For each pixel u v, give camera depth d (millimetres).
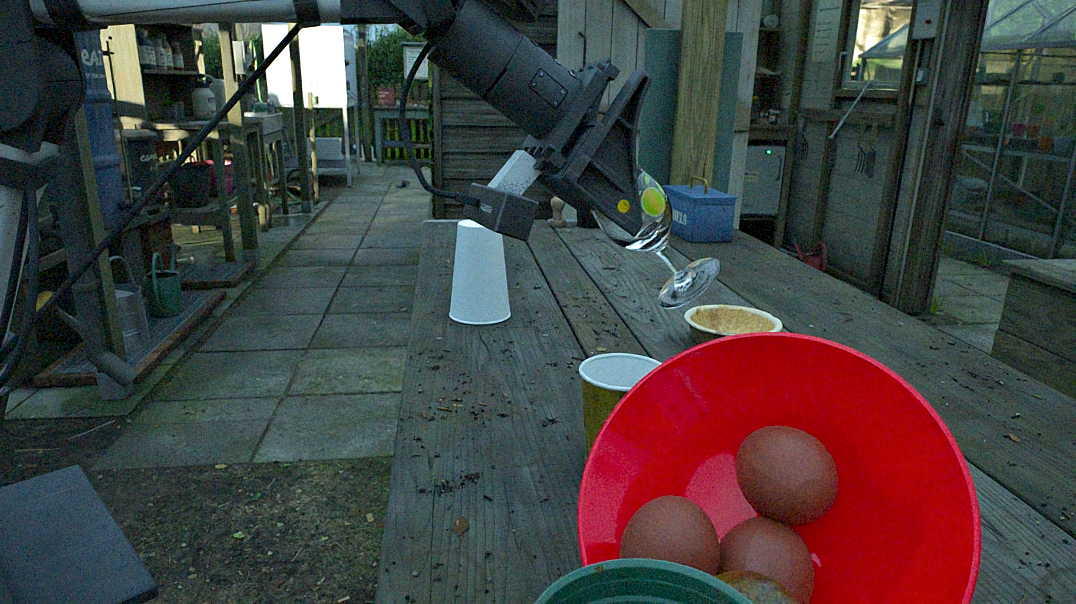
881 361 876
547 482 592
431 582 470
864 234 4135
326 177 8355
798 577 390
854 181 4218
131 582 515
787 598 330
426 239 1495
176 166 486
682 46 1742
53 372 2600
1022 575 488
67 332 3000
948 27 3190
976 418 727
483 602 453
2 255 446
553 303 1078
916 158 3420
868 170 3912
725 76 1814
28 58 399
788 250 4967
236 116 4033
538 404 736
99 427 2304
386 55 15897
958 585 353
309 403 2516
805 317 1040
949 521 375
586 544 439
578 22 2774
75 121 2200
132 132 3665
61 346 2964
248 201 4187
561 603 307
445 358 853
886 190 3839
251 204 4216
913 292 3591
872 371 424
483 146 3046
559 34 2764
